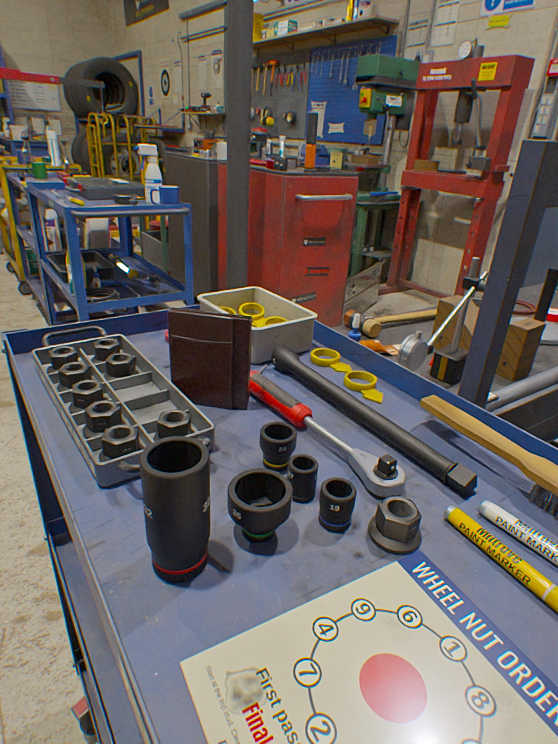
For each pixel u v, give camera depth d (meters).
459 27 3.397
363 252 4.059
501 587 0.372
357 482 0.475
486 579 0.378
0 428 1.957
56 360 0.617
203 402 0.587
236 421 0.562
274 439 0.464
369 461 0.474
